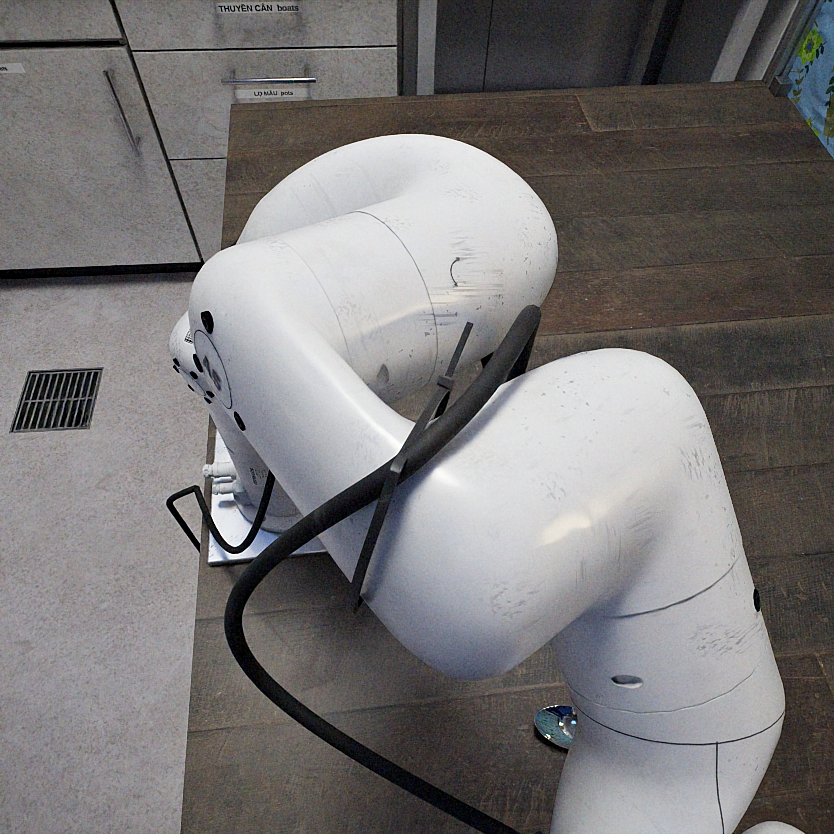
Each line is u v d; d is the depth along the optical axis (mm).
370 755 308
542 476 195
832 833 614
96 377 1798
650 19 1913
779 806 625
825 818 620
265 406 228
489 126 1208
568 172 1140
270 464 249
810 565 757
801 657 700
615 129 1212
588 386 222
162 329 1859
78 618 1415
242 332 229
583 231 1058
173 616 1422
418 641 206
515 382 236
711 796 240
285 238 254
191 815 610
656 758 244
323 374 210
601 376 227
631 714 242
